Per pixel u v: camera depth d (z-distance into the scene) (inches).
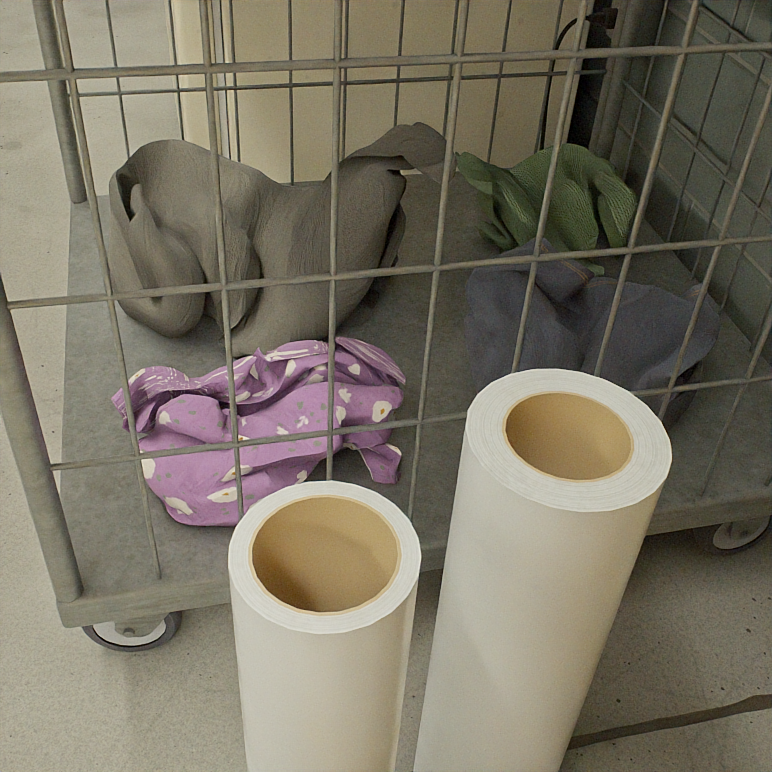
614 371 36.24
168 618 35.20
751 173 45.56
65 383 38.85
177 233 42.02
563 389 23.02
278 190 45.91
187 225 41.54
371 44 52.62
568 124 59.08
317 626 17.37
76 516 33.34
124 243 41.09
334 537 20.74
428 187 53.36
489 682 24.90
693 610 39.70
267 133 54.66
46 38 44.11
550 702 25.20
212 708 35.05
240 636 18.99
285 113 54.11
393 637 18.47
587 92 62.01
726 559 41.95
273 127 54.51
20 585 38.83
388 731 21.19
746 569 41.57
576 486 20.50
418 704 35.64
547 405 23.16
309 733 19.70
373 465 35.30
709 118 48.50
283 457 32.58
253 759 22.16
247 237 43.12
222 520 32.71
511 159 59.78
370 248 40.76
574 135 64.46
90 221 48.60
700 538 40.76
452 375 40.54
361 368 35.69
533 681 24.35
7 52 81.56
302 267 41.92
